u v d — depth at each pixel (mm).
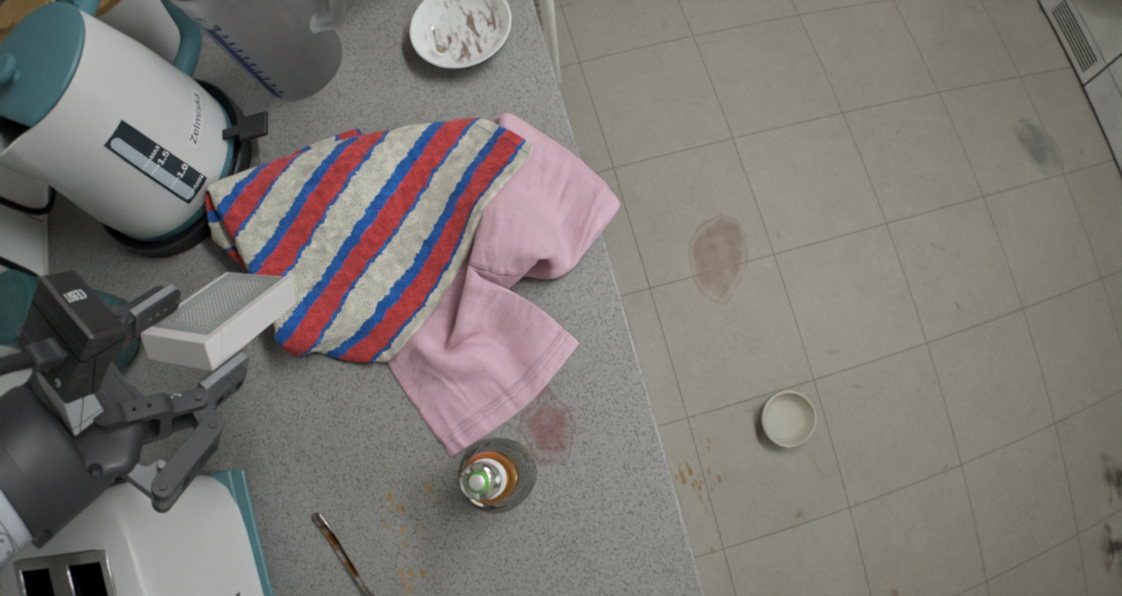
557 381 555
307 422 560
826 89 1564
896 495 1367
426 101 613
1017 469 1354
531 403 553
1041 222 1465
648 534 526
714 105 1570
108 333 246
